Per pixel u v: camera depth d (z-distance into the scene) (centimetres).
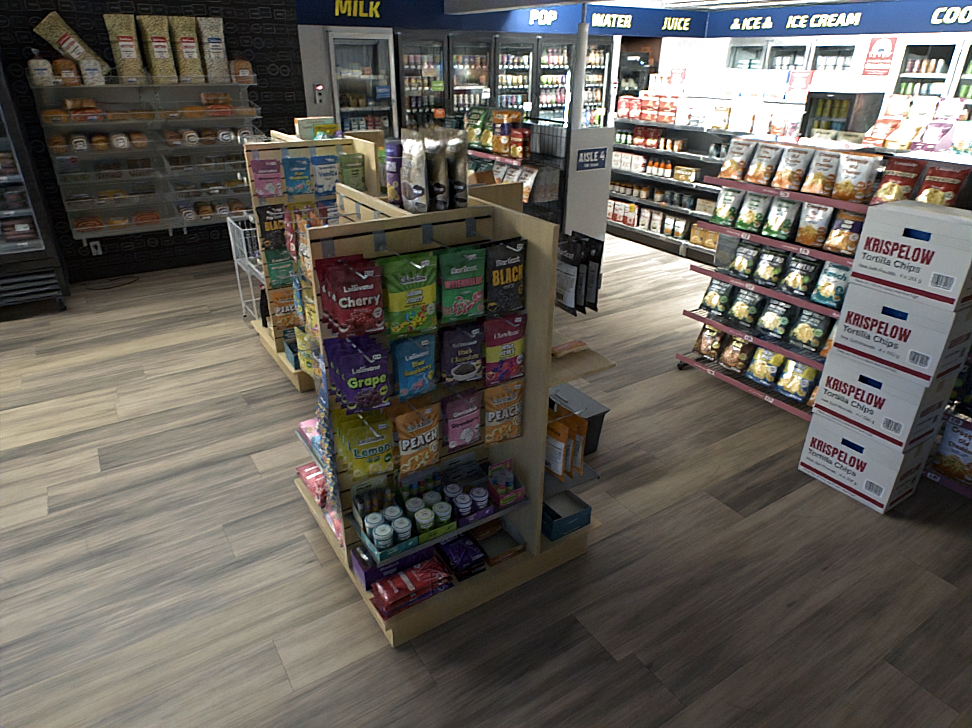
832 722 185.7
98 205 499.9
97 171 507.3
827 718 186.8
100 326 450.9
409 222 181.8
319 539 254.2
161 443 316.0
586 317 473.9
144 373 385.1
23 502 273.7
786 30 796.0
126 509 270.0
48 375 381.7
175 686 194.6
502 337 190.3
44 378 378.2
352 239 174.3
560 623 217.4
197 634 212.1
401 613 201.8
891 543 254.7
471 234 194.3
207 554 246.1
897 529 262.4
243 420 336.5
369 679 197.3
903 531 261.3
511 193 231.5
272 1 537.6
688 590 231.4
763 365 351.2
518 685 195.8
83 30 477.2
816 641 211.5
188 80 491.9
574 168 465.9
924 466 284.4
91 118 467.5
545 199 473.0
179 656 204.3
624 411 348.2
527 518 223.7
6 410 344.0
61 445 313.7
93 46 484.0
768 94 557.0
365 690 193.9
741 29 845.9
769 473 297.1
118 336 435.2
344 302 157.7
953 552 250.3
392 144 192.9
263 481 288.5
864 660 205.0
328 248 171.3
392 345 174.5
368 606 222.9
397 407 186.6
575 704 190.2
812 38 772.5
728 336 376.9
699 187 586.3
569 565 242.3
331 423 192.4
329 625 215.9
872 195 302.4
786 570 240.8
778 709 189.3
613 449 314.3
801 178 305.7
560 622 217.8
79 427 328.9
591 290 189.8
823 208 302.6
